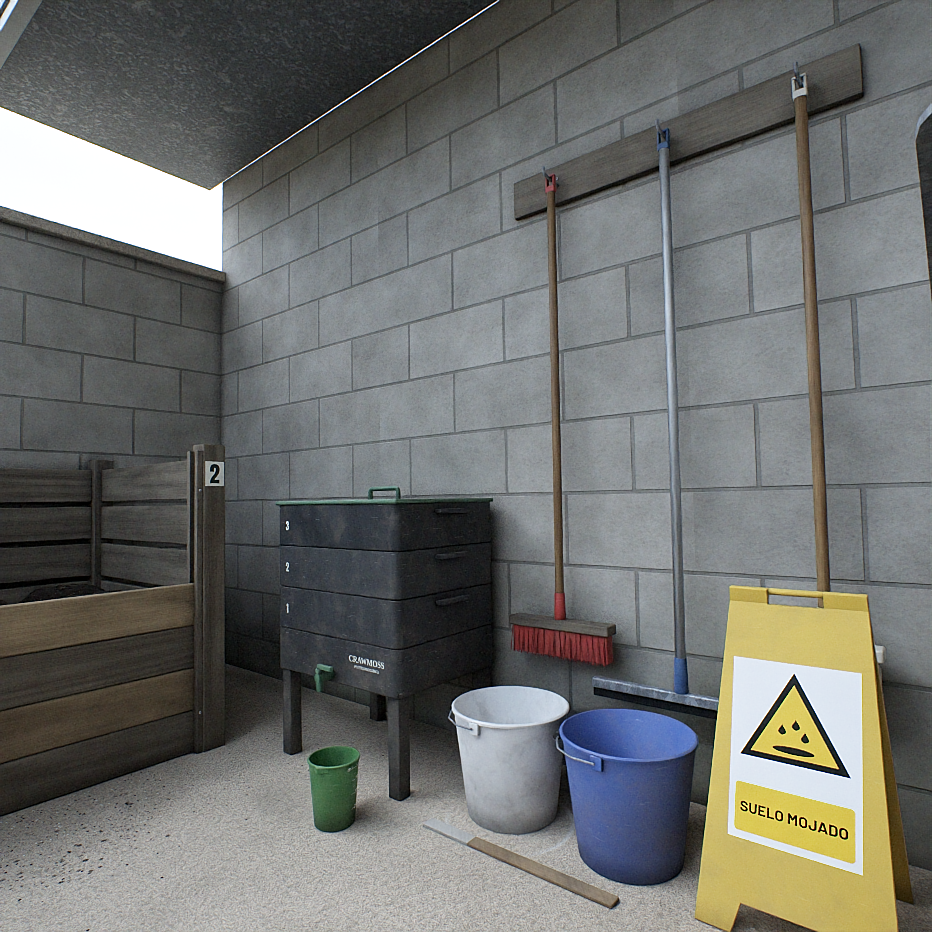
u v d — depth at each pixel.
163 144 2.595
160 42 2.016
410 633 1.508
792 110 1.323
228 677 2.554
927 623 1.167
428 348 2.025
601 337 1.625
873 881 0.905
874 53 1.244
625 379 1.578
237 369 2.781
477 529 1.736
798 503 1.316
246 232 2.765
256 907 1.088
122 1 1.844
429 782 1.570
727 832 1.041
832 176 1.289
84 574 2.338
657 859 1.129
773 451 1.350
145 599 1.695
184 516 1.938
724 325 1.424
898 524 1.201
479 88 1.915
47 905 1.097
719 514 1.420
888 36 1.229
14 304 2.237
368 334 2.216
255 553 2.647
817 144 1.308
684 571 1.468
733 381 1.408
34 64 2.099
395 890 1.132
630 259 1.577
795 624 1.063
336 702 2.214
